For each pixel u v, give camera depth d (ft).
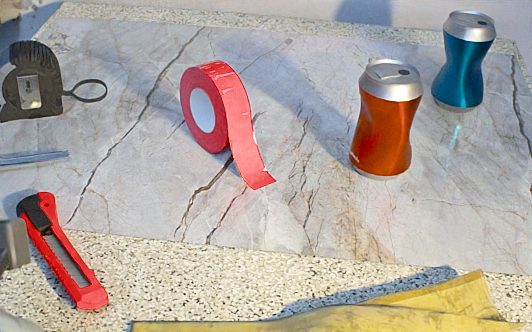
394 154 2.343
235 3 3.683
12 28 3.894
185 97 2.556
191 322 1.881
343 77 3.062
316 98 2.901
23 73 2.577
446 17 3.596
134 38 3.304
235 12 3.711
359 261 2.117
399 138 2.302
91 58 3.122
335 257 2.122
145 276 2.027
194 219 2.239
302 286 2.022
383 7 3.606
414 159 2.566
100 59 3.117
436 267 2.106
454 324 1.824
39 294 1.945
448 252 2.156
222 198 2.333
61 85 2.647
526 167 2.555
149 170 2.445
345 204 2.334
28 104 2.644
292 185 2.407
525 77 3.165
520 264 2.120
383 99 2.248
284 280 2.039
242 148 2.425
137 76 2.997
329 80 3.033
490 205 2.359
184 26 3.433
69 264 2.010
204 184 2.392
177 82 2.966
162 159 2.502
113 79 2.969
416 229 2.242
